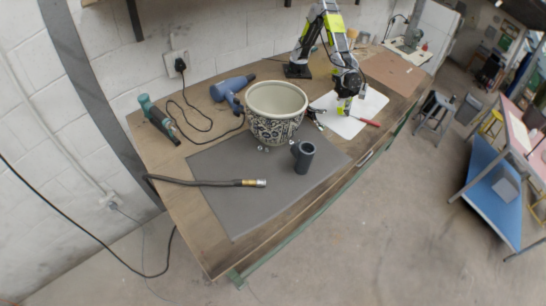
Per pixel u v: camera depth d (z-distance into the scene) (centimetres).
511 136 93.3
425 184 170.8
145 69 77.1
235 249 51.1
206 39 87.1
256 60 115.9
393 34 217.8
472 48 381.9
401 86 108.5
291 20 110.4
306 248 135.9
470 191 138.8
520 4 126.5
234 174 65.6
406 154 194.3
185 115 82.8
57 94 54.7
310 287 118.8
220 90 82.5
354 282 119.8
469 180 146.7
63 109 59.8
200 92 93.3
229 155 70.3
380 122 85.4
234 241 52.4
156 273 118.3
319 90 97.7
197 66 93.9
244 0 84.3
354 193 164.4
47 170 65.7
